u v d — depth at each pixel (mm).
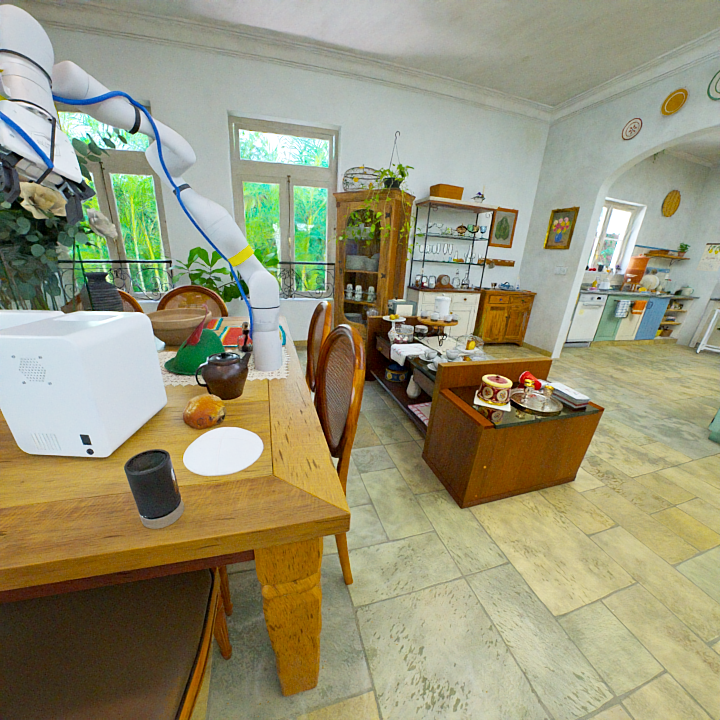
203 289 1867
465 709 785
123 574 488
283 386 935
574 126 3377
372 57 2807
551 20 2186
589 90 3031
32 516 437
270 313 964
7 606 576
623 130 2874
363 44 2626
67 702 452
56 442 548
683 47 2280
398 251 3114
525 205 4031
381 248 3015
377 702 797
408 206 3048
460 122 3400
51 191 729
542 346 4127
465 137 3481
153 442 635
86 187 499
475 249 4092
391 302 2815
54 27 2253
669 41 2259
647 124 2692
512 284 4475
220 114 2800
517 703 797
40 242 789
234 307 3557
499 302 4019
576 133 3364
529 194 3983
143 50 2466
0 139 386
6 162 388
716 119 2240
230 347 1276
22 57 428
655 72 2550
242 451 591
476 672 865
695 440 2154
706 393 3061
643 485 1676
